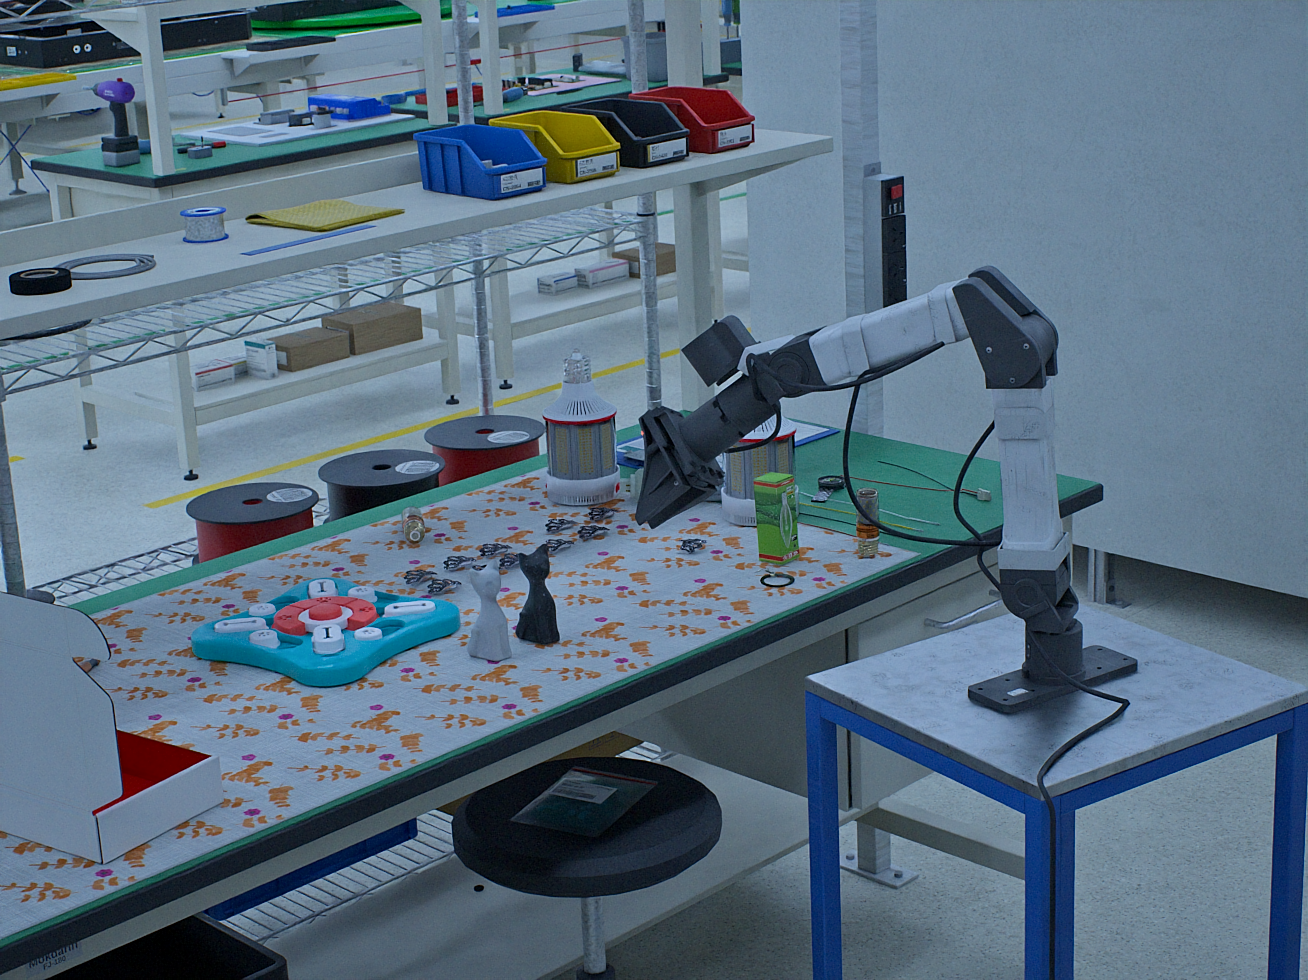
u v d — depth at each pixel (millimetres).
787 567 2973
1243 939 3530
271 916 3426
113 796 2203
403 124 6498
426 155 3099
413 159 3183
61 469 6259
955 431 5085
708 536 3105
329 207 3001
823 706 2631
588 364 3236
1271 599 4905
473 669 2687
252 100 13230
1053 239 4781
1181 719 2485
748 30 5226
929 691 2591
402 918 3310
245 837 2290
